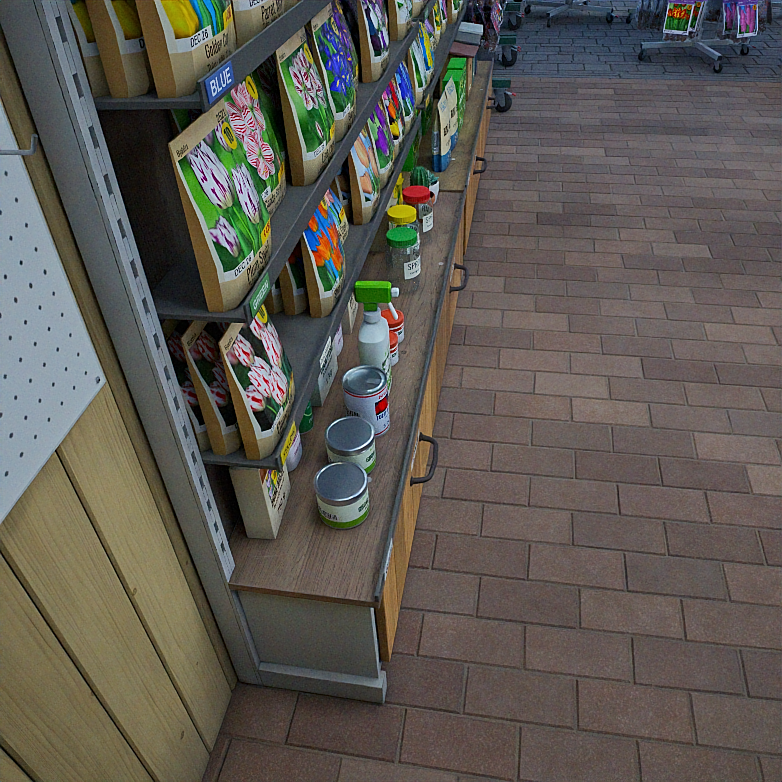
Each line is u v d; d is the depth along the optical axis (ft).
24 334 2.162
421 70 6.927
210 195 2.513
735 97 12.672
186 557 3.588
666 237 8.679
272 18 2.771
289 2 3.076
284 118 3.411
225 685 4.260
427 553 5.170
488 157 10.878
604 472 5.706
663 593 4.811
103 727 2.888
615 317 7.406
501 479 5.700
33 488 2.351
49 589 2.473
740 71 13.875
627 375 6.643
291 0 3.075
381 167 5.387
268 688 4.424
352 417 4.296
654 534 5.202
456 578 4.991
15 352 2.127
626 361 6.807
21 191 2.094
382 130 5.390
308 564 3.790
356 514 3.905
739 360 6.743
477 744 4.089
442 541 5.248
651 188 9.782
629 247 8.519
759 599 4.730
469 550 5.173
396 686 4.390
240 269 2.687
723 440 5.918
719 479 5.584
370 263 6.258
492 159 10.836
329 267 4.029
